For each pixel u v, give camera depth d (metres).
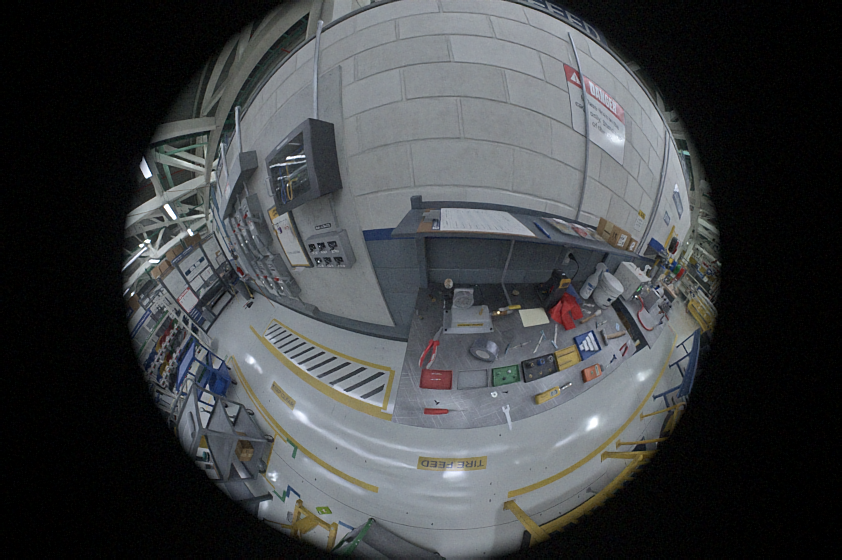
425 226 0.350
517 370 0.350
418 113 0.308
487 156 0.384
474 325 0.521
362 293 0.925
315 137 0.259
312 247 0.633
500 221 0.364
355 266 0.779
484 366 0.403
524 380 0.307
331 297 1.046
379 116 0.317
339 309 1.147
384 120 0.330
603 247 0.229
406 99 0.266
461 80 0.182
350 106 0.270
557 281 0.452
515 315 0.556
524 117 0.227
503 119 0.265
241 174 0.257
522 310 0.567
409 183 0.499
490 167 0.409
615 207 0.237
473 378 0.372
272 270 0.825
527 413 0.203
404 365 0.444
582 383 0.174
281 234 0.674
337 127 0.320
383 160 0.444
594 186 0.262
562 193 0.370
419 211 0.488
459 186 0.485
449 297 0.673
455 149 0.391
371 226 0.636
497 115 0.260
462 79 0.178
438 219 0.368
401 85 0.220
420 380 0.382
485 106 0.246
